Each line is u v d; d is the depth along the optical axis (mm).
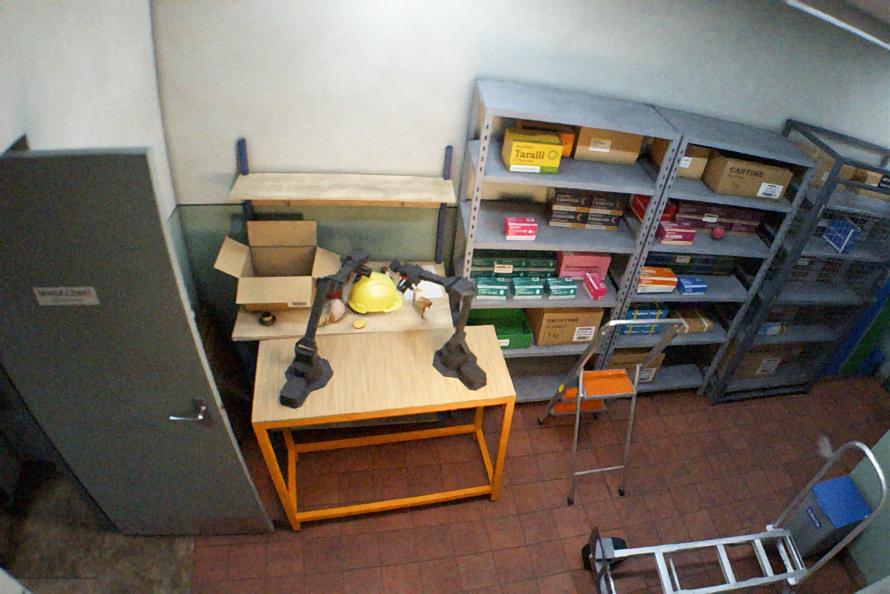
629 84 2644
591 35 2385
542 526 2880
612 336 3287
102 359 1330
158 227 1170
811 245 3415
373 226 2639
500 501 2915
